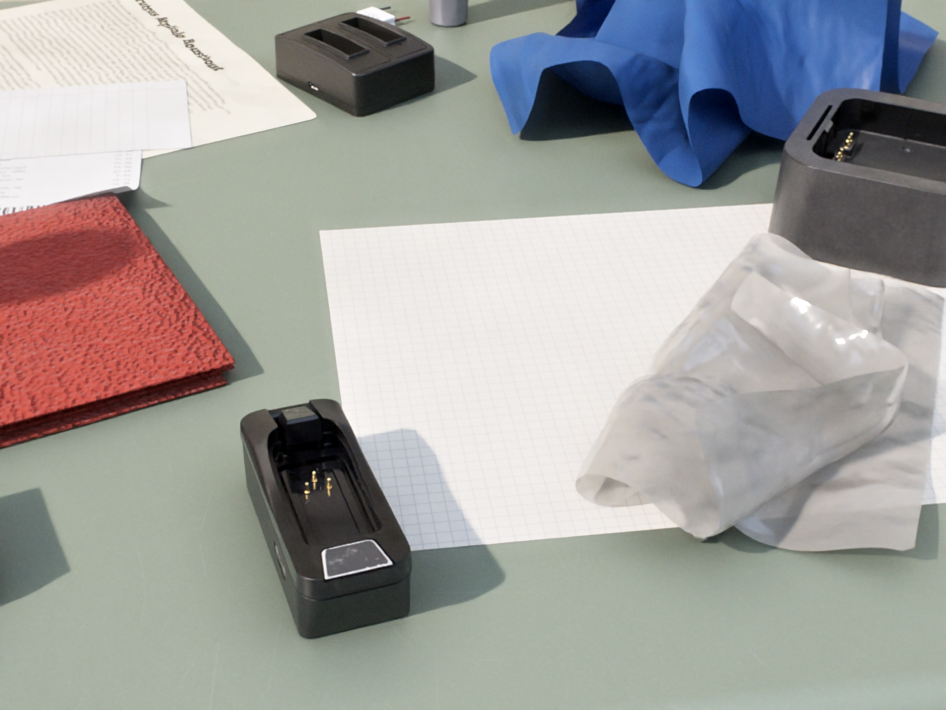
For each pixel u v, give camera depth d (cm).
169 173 67.4
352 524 44.3
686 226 64.1
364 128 71.7
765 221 64.6
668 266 61.3
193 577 45.3
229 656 42.6
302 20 83.0
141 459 50.1
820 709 41.7
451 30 82.2
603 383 54.2
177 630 43.5
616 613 44.4
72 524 47.3
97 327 54.6
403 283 59.8
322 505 45.0
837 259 61.2
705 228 64.0
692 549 46.8
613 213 64.9
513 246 62.4
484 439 51.3
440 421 52.1
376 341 56.2
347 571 41.5
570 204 65.6
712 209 65.4
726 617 44.3
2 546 46.3
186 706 41.0
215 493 48.7
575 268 61.0
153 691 41.5
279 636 43.3
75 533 46.9
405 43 74.3
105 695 41.3
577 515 48.0
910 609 44.7
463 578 45.5
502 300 58.8
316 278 60.0
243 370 54.5
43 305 55.7
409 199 65.7
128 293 56.6
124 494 48.5
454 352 55.7
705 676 42.3
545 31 82.3
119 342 53.9
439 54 79.3
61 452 50.3
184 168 67.8
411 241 62.6
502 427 51.9
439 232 63.3
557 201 65.8
